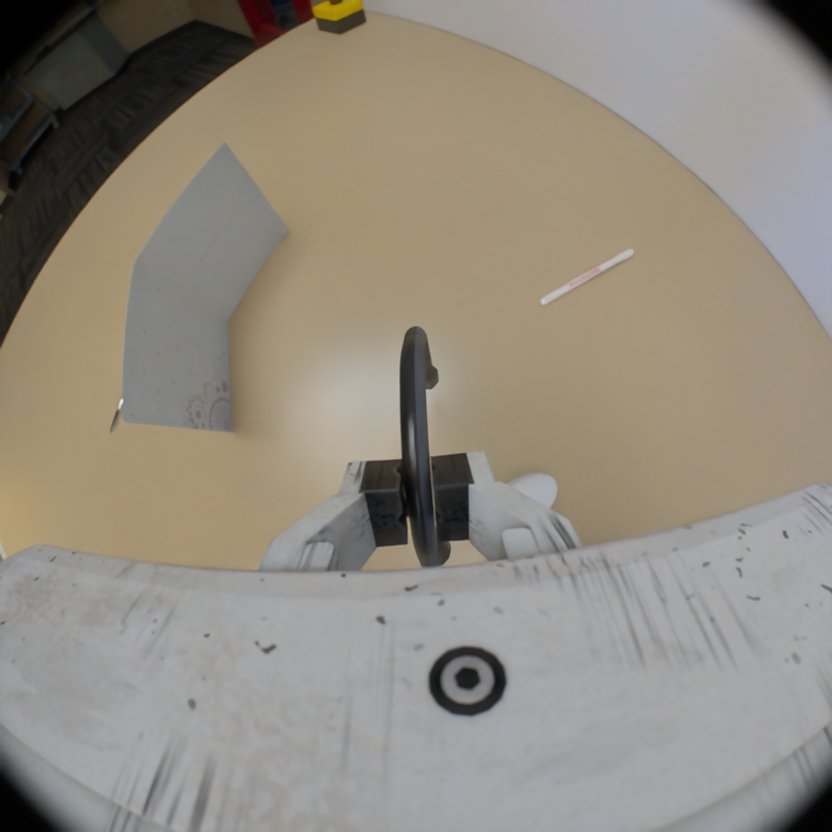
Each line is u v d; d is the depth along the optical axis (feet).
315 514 0.232
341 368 1.083
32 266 4.616
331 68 1.224
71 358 1.193
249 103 1.240
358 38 1.243
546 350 1.045
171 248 0.736
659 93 0.852
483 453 0.292
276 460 1.075
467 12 1.023
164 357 0.780
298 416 1.081
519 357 1.049
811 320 0.968
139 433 1.125
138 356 0.681
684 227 1.042
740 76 0.530
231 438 1.092
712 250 1.027
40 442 1.180
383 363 1.075
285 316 1.111
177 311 0.841
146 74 5.008
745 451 0.965
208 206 0.763
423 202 1.112
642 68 0.803
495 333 1.059
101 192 1.286
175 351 0.829
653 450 0.997
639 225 1.055
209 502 1.082
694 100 0.762
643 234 1.051
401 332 1.079
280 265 1.129
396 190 1.124
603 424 1.015
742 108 0.629
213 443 1.096
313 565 0.185
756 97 0.548
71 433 1.160
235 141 1.215
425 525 0.299
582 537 0.994
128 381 0.643
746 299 1.003
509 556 0.181
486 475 0.262
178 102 4.616
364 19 1.234
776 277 0.996
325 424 1.073
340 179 1.145
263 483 1.073
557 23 0.844
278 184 1.165
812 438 0.935
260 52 1.296
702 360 1.003
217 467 1.089
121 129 4.752
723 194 1.009
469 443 1.040
